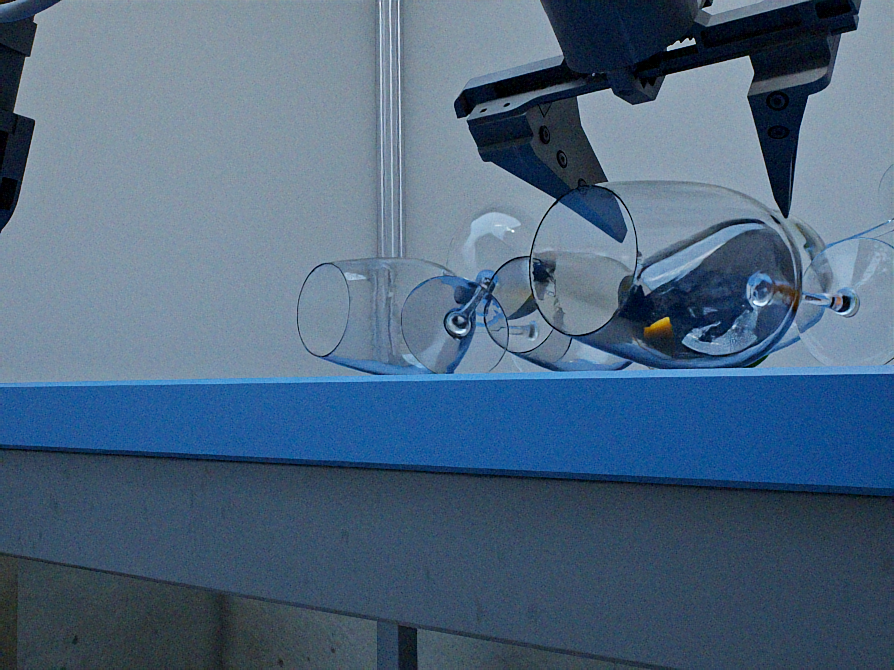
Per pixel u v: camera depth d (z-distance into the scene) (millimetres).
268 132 1303
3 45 496
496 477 244
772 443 193
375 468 268
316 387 268
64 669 1607
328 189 1385
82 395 333
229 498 302
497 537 243
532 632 236
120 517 335
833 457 186
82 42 1096
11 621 1953
